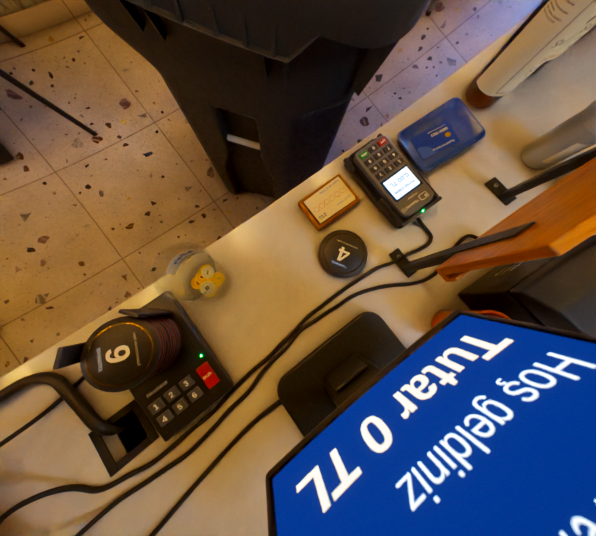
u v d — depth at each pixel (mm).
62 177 1409
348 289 469
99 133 1458
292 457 222
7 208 1372
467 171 516
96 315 1304
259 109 716
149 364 333
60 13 1516
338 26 437
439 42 1639
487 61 553
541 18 419
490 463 141
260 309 456
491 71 482
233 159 1129
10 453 411
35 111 1458
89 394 424
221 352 441
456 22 1659
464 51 1634
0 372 1254
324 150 998
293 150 867
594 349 163
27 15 1474
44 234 1358
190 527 403
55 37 1527
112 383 328
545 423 144
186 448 417
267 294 461
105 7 602
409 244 488
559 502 122
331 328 456
